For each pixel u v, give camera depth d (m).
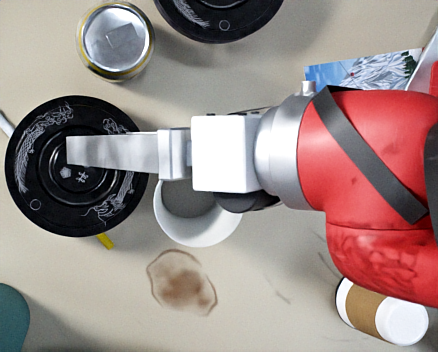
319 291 0.780
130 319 0.755
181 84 0.741
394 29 0.766
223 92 0.747
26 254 0.734
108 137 0.536
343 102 0.454
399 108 0.429
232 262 0.764
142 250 0.750
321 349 0.786
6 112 0.720
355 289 0.735
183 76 0.741
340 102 0.455
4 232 0.730
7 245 0.731
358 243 0.440
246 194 0.502
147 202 0.747
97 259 0.745
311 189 0.461
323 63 0.757
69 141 0.567
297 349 0.782
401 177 0.425
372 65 0.764
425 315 0.683
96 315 0.749
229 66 0.746
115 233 0.745
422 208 0.423
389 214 0.432
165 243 0.753
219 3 0.700
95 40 0.616
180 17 0.694
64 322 0.745
